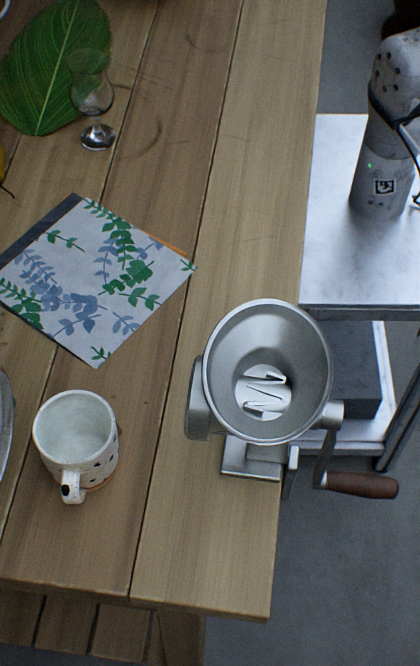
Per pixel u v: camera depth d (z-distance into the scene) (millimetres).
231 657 1578
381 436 1689
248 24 1310
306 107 1197
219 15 1323
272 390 745
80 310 978
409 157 1179
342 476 896
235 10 1331
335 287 1217
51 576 798
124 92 1212
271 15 1325
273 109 1194
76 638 1360
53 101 1193
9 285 998
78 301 986
